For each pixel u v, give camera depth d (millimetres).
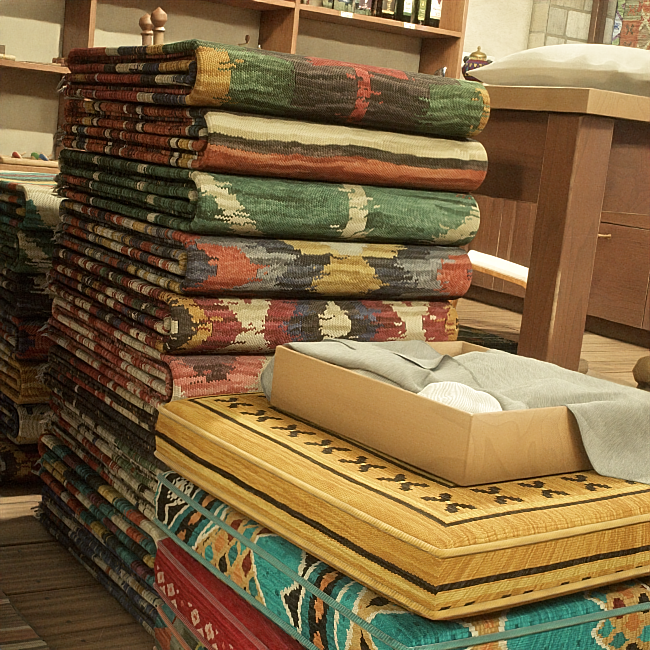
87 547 1692
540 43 5677
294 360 1265
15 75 4460
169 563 1348
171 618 1379
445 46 5262
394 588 982
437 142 1544
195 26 4810
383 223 1510
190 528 1271
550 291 1688
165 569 1356
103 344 1607
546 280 1696
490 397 1172
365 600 1018
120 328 1538
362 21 4940
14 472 2009
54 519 1804
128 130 1561
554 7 5646
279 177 1445
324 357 1275
